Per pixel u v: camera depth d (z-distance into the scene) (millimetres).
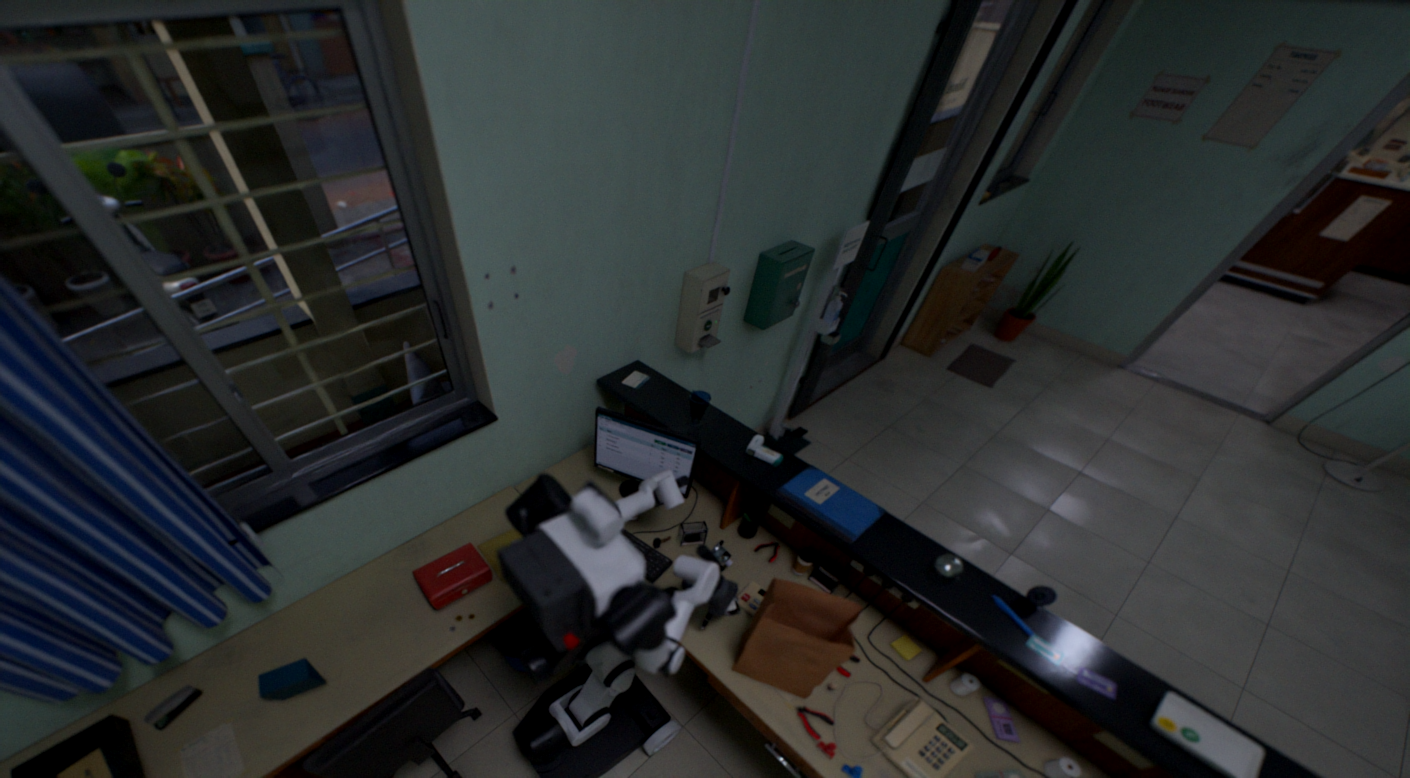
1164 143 3246
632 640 919
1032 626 1266
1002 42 2577
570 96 1215
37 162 834
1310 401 3370
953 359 4053
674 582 1730
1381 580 2726
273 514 1418
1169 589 2673
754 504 1863
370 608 1652
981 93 2766
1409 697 2312
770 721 1435
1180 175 3267
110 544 1052
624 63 1249
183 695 1415
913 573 1364
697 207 1720
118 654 1376
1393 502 3097
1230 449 3394
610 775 2064
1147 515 3006
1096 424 3547
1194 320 4497
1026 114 2964
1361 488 3152
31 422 854
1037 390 3797
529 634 2413
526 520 1045
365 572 1742
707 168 1638
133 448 1076
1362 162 4791
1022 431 3489
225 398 1243
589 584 965
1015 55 2632
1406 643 2487
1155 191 3380
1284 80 2821
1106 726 1121
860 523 1451
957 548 2831
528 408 1808
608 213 1500
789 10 1460
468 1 978
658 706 2038
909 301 3668
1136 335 3825
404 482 1650
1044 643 1234
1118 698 1150
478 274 1353
